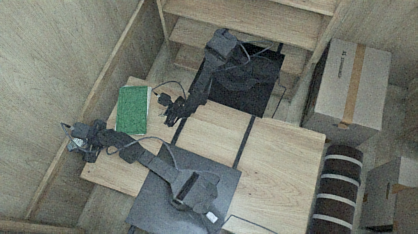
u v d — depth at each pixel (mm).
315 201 1786
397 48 1770
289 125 1511
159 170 978
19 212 1233
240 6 1591
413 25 1595
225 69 1449
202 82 1264
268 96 1543
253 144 1476
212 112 1542
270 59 1625
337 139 1824
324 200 1632
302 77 1719
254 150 1464
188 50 2088
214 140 1486
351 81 1676
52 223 1456
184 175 960
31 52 1039
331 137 1825
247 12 1576
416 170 1489
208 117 1532
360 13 1636
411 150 1894
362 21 1679
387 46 1781
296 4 1277
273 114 1873
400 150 1895
